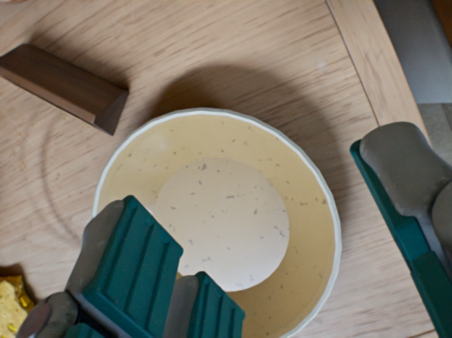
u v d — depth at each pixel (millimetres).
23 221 235
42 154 223
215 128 178
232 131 176
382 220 188
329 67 180
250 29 185
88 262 76
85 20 202
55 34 207
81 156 217
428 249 63
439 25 518
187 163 198
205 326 92
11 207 236
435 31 524
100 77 206
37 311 73
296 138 190
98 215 89
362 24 173
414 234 61
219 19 187
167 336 91
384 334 198
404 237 62
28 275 243
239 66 189
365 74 177
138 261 83
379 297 195
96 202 192
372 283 194
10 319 241
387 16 677
